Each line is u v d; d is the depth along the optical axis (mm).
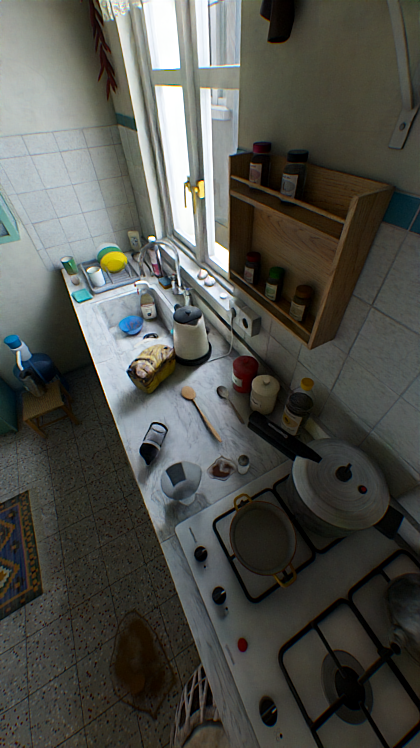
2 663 1263
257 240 819
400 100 409
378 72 419
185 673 1209
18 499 1733
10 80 1268
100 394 2274
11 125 1353
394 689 568
